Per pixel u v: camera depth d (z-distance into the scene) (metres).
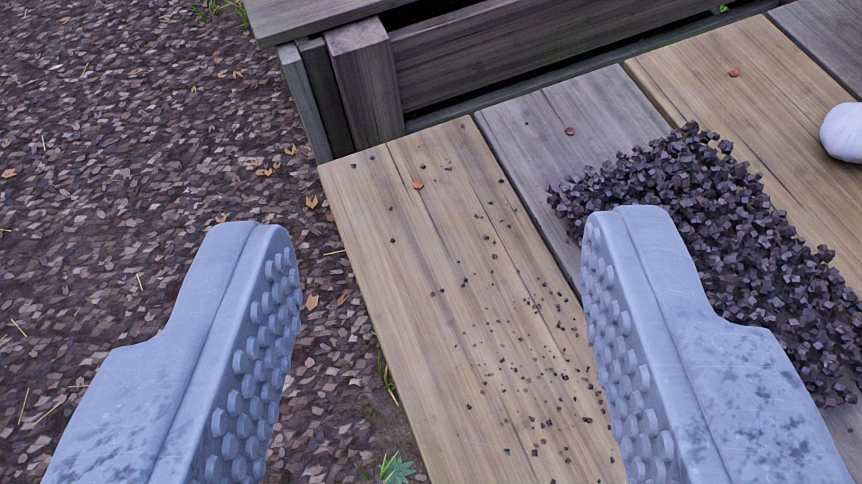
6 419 1.368
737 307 0.408
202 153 1.737
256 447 0.077
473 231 0.495
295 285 0.098
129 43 2.021
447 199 0.514
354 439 1.278
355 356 1.375
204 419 0.064
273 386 0.086
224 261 0.083
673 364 0.065
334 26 0.729
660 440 0.061
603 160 0.521
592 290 0.089
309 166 1.678
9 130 1.854
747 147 0.515
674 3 0.875
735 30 0.588
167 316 1.470
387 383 1.294
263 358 0.083
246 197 1.639
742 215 0.447
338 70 0.728
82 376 1.406
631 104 0.551
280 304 0.092
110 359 0.070
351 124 0.805
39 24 2.115
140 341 1.437
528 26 0.812
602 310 0.086
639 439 0.068
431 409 0.422
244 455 0.074
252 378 0.076
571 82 0.572
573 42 0.864
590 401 0.415
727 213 0.466
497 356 0.438
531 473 0.394
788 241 0.448
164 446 0.061
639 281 0.076
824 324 0.412
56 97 1.913
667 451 0.060
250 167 1.694
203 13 2.074
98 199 1.682
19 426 1.357
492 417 0.415
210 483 0.064
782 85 0.547
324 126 0.828
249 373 0.077
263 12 0.728
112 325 1.469
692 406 0.061
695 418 0.060
